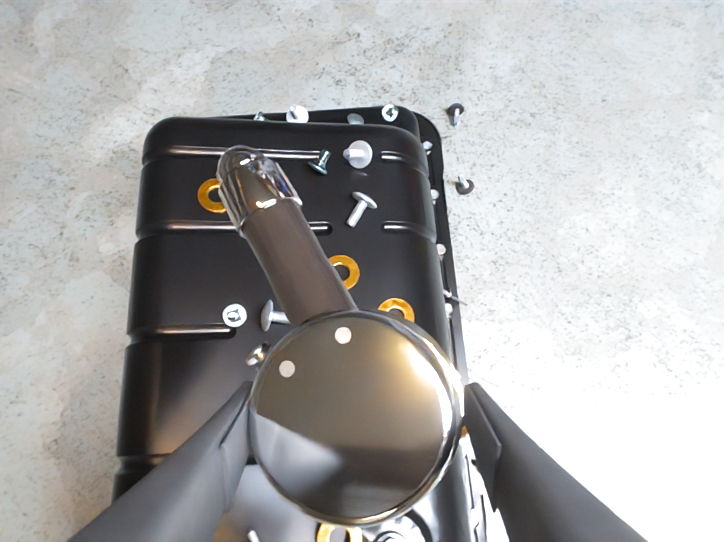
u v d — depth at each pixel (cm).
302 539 23.3
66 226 40.8
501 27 46.5
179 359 24.9
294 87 44.6
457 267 39.6
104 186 41.9
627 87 44.5
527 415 36.3
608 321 38.3
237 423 11.4
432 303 28.9
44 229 40.7
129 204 41.4
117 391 36.9
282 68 45.3
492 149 42.7
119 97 44.4
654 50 45.7
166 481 8.8
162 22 46.8
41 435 36.0
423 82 44.7
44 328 38.3
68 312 38.7
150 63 45.5
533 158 42.4
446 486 25.4
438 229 40.4
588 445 35.7
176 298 25.9
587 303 38.7
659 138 43.0
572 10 47.0
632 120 43.5
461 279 39.3
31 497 34.8
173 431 23.8
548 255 39.9
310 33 46.4
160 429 23.7
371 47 45.9
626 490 34.8
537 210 41.0
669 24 46.5
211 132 29.6
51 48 46.0
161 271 26.3
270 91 44.5
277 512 23.5
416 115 43.4
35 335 38.2
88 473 35.3
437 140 42.7
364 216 29.4
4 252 40.2
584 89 44.5
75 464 35.4
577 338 37.9
